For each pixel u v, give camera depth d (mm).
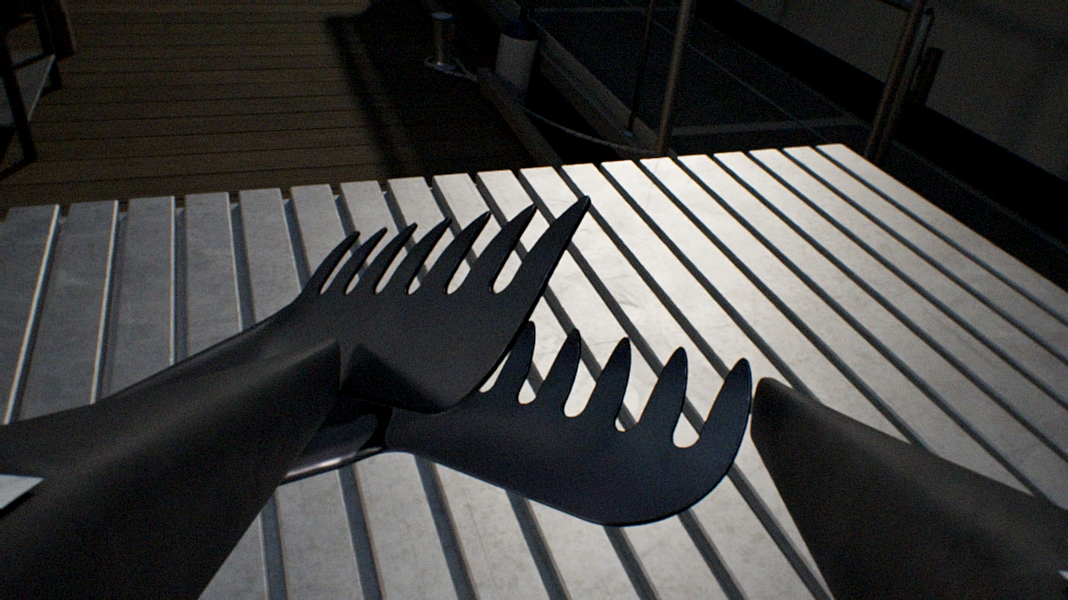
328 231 693
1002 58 2627
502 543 441
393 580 417
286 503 452
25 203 2196
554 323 610
